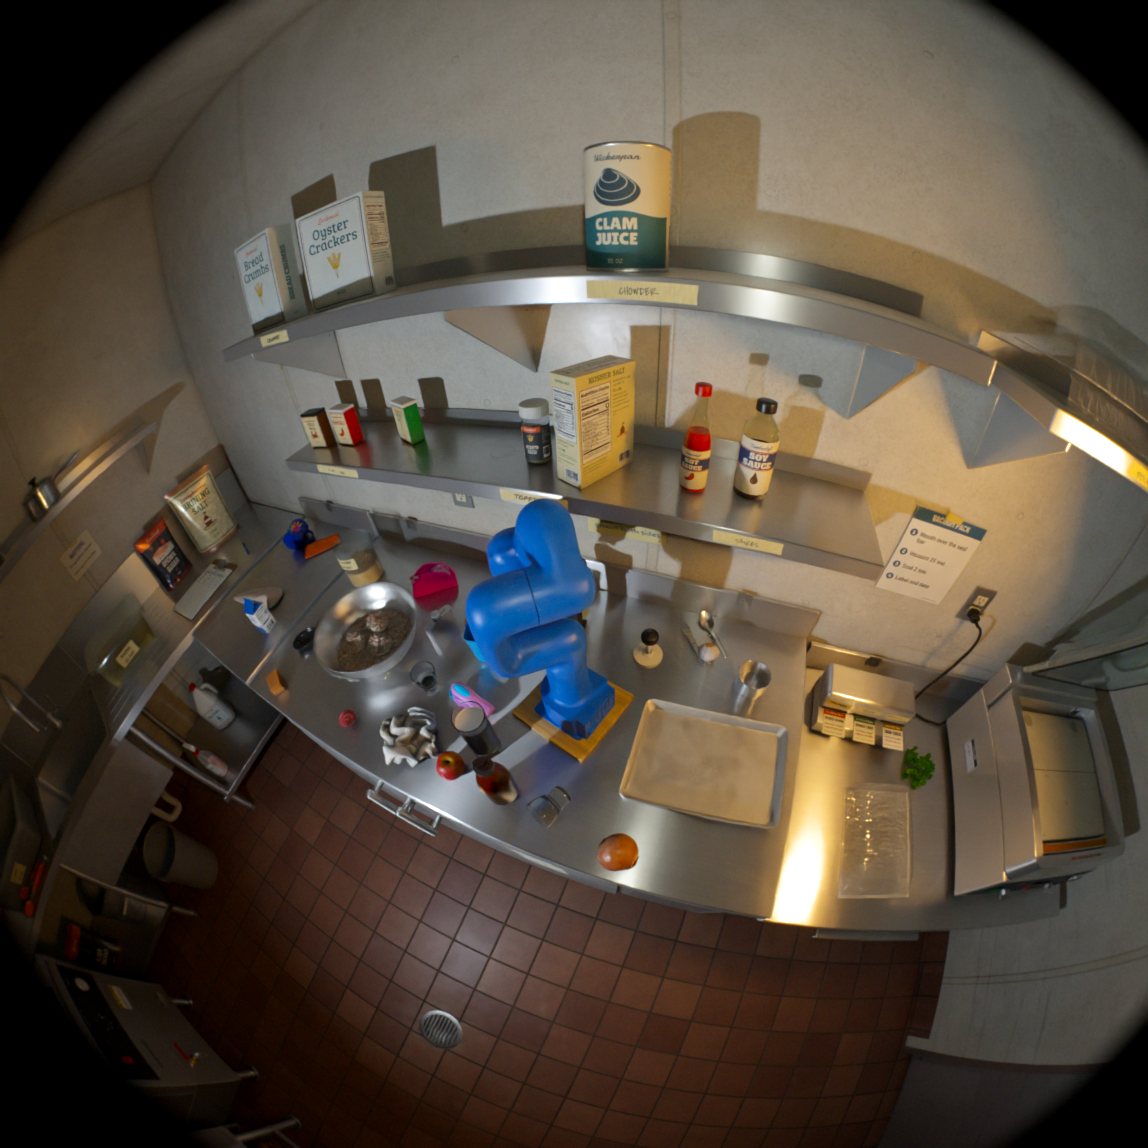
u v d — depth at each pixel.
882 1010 0.787
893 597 0.867
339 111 0.377
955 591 0.782
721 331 0.626
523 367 0.795
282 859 1.235
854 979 0.924
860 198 0.376
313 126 0.398
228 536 1.411
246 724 1.483
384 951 1.046
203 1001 0.569
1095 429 0.252
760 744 0.834
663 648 1.030
